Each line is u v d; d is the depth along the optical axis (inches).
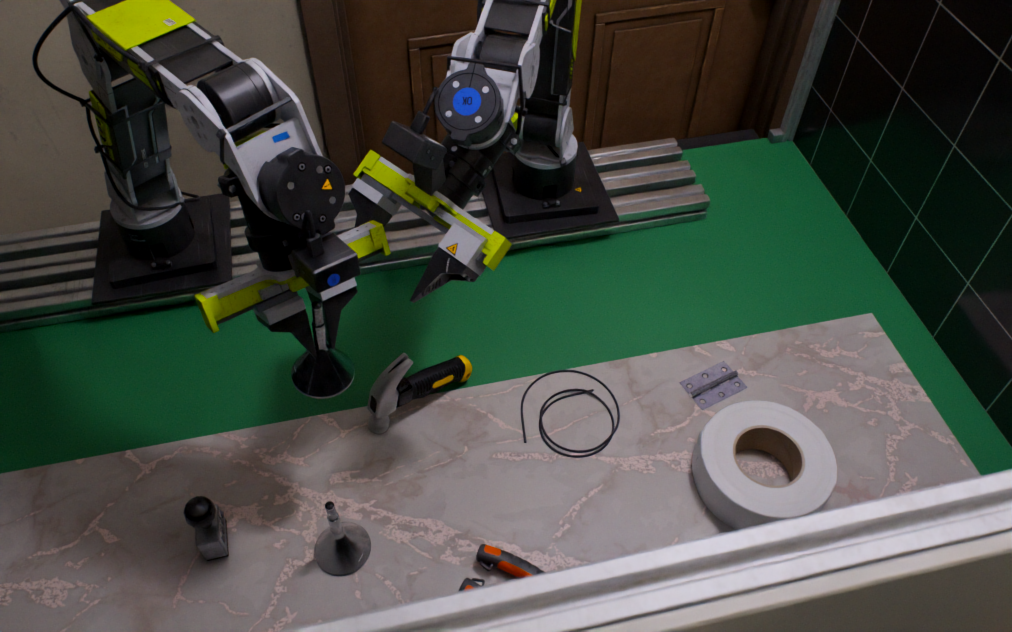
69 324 46.12
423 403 42.71
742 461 40.61
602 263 49.23
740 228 51.16
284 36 58.56
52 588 36.46
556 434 41.56
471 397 42.96
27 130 59.12
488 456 40.75
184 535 38.06
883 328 46.14
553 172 47.58
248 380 43.75
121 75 33.94
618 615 9.81
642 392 43.20
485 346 45.24
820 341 45.39
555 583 10.06
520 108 32.23
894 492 39.57
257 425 41.98
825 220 51.64
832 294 47.74
